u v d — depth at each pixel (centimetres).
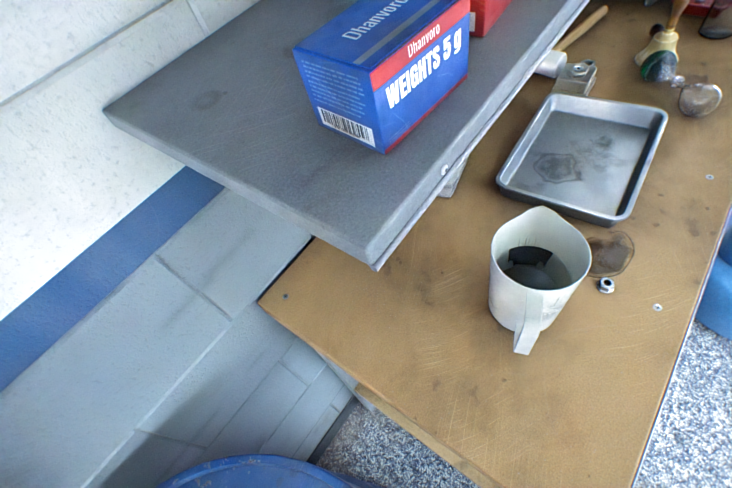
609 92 81.6
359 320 62.6
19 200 36.0
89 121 37.9
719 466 109.7
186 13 40.8
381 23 23.2
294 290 68.6
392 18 23.2
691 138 70.2
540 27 30.2
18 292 39.1
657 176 67.0
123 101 37.4
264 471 53.7
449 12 23.0
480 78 28.0
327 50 22.6
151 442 63.7
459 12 23.7
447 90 27.0
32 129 34.6
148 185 45.2
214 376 69.6
